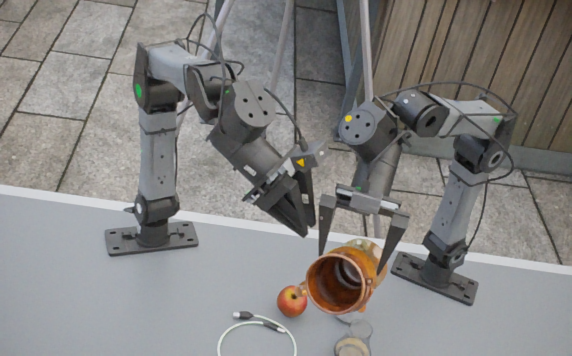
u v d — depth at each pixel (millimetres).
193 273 1436
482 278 1573
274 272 1477
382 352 1358
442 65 2901
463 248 1434
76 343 1256
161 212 1386
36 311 1295
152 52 1176
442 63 2895
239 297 1406
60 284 1355
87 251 1434
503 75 2932
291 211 1034
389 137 1043
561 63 2898
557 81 2951
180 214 1573
